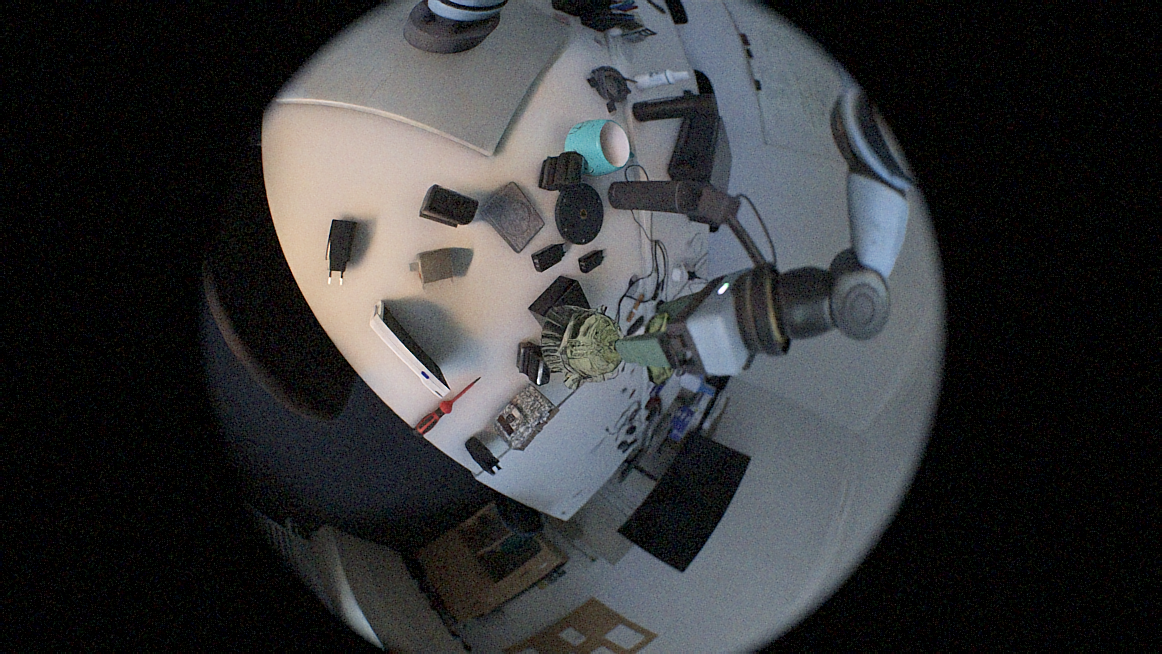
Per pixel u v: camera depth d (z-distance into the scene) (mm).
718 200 128
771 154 1150
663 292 922
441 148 250
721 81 976
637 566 1256
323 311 205
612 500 1839
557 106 339
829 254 1169
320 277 189
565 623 816
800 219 1272
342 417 723
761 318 114
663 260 832
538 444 671
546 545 1343
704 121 571
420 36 83
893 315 653
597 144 327
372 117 148
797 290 97
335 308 219
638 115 453
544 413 483
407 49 98
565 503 1066
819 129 607
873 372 977
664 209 458
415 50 109
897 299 572
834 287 71
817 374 1685
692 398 2087
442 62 153
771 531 1044
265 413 338
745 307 128
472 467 509
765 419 2074
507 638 619
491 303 419
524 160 354
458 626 638
